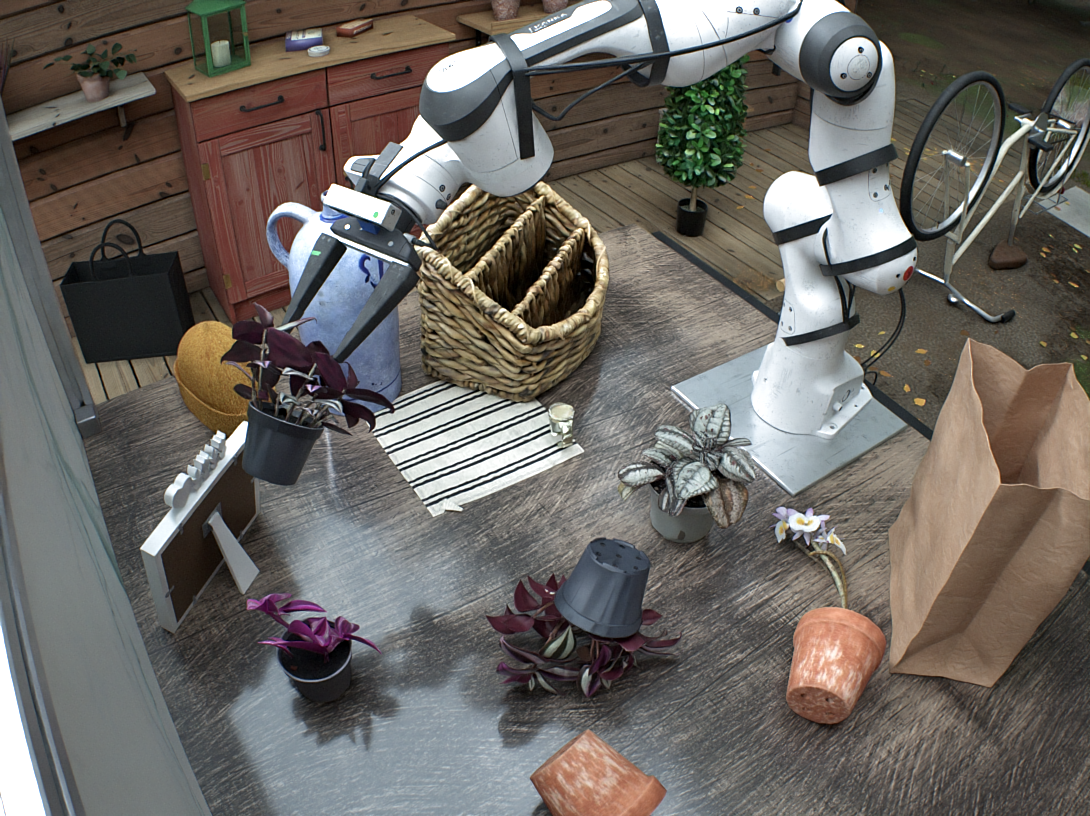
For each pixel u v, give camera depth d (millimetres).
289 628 930
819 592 1095
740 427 1328
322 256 935
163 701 922
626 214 3599
